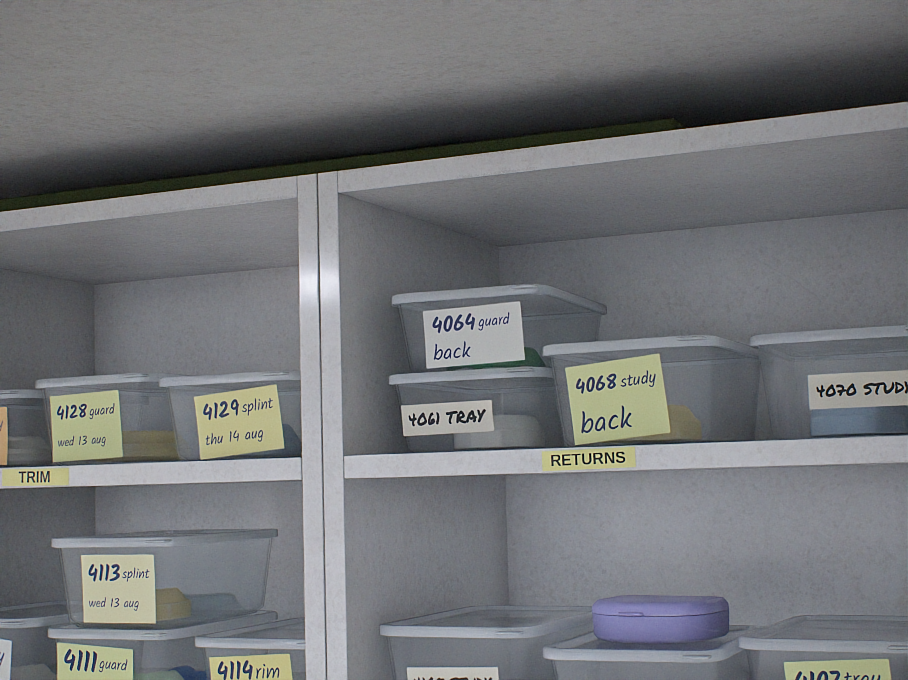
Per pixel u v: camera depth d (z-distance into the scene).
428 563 1.180
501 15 0.891
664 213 1.203
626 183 1.076
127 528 1.492
